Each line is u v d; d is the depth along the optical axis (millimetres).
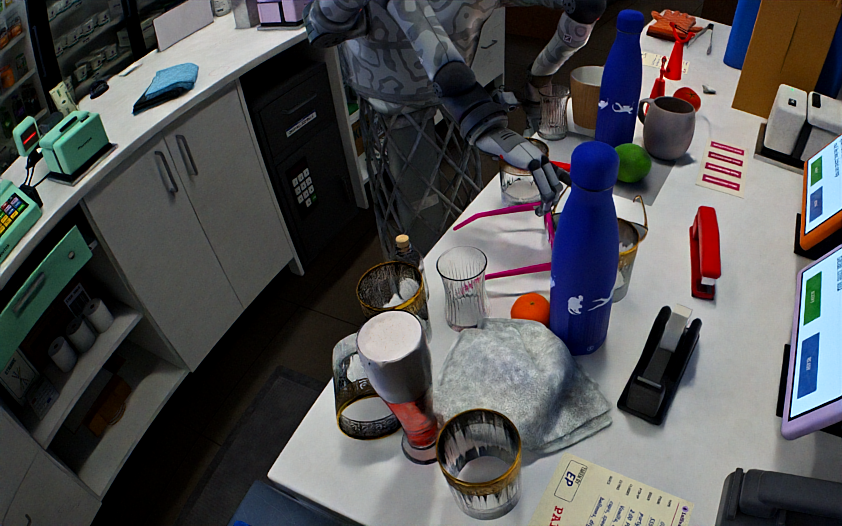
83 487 995
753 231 825
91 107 998
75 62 1834
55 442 1102
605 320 584
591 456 549
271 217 1535
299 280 1793
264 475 1328
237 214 1374
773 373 652
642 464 552
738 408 612
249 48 1205
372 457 508
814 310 583
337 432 517
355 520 469
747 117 1094
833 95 1258
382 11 688
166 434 1341
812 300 598
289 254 1694
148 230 1048
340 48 854
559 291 537
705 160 938
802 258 804
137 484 1223
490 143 596
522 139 601
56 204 721
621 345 642
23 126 703
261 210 1475
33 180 770
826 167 772
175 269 1193
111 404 1200
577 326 569
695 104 1008
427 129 1101
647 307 687
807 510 466
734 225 826
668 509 525
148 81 1083
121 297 1115
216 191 1252
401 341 387
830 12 875
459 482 418
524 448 536
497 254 708
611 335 650
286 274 1784
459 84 575
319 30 645
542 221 763
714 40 1422
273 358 1577
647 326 667
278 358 1580
